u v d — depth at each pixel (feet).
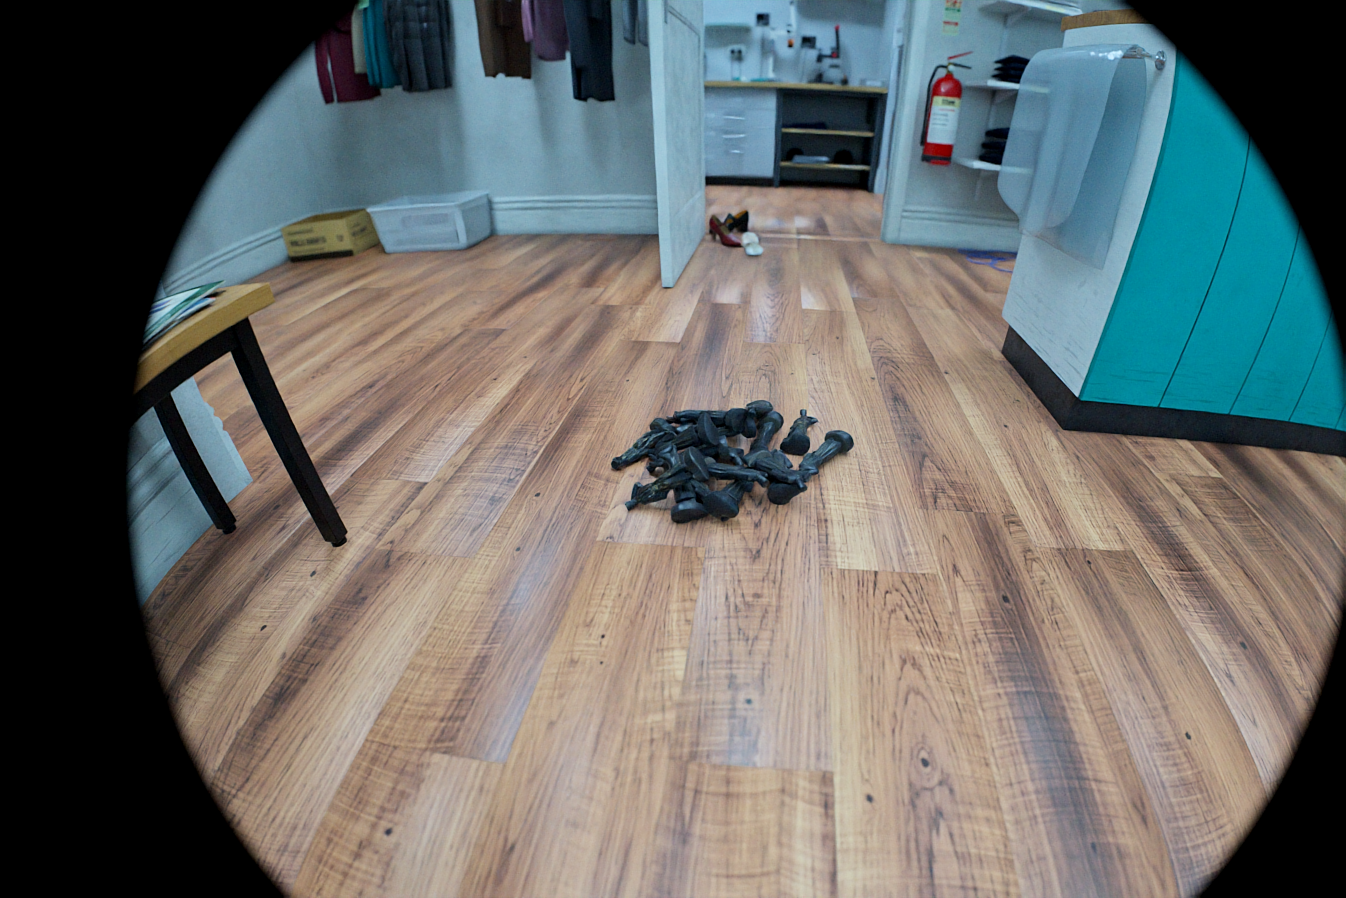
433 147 8.706
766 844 1.758
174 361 1.688
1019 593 2.707
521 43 7.228
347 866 1.586
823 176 16.235
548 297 6.448
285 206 8.505
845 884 1.652
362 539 2.928
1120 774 1.918
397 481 3.382
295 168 8.542
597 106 8.267
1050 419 4.213
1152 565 2.869
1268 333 3.311
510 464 3.559
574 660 2.347
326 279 7.480
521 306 6.178
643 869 1.681
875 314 6.119
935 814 1.835
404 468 3.501
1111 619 2.559
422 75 6.903
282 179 8.290
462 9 7.358
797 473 3.110
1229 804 1.751
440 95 8.185
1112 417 3.976
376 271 7.701
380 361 4.932
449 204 8.076
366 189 9.154
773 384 4.599
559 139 8.596
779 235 9.489
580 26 6.236
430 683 2.215
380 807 1.774
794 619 2.558
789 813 1.845
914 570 2.835
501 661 2.327
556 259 7.962
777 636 2.476
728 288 6.810
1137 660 2.354
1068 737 2.060
